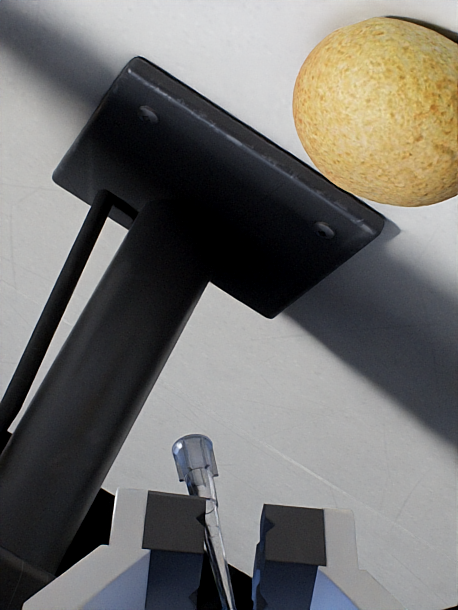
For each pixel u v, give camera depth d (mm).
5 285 639
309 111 400
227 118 466
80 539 3845
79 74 485
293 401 614
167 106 465
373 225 475
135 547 218
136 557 216
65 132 518
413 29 389
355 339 551
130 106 473
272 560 220
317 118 398
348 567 220
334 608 217
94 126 492
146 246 499
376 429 604
